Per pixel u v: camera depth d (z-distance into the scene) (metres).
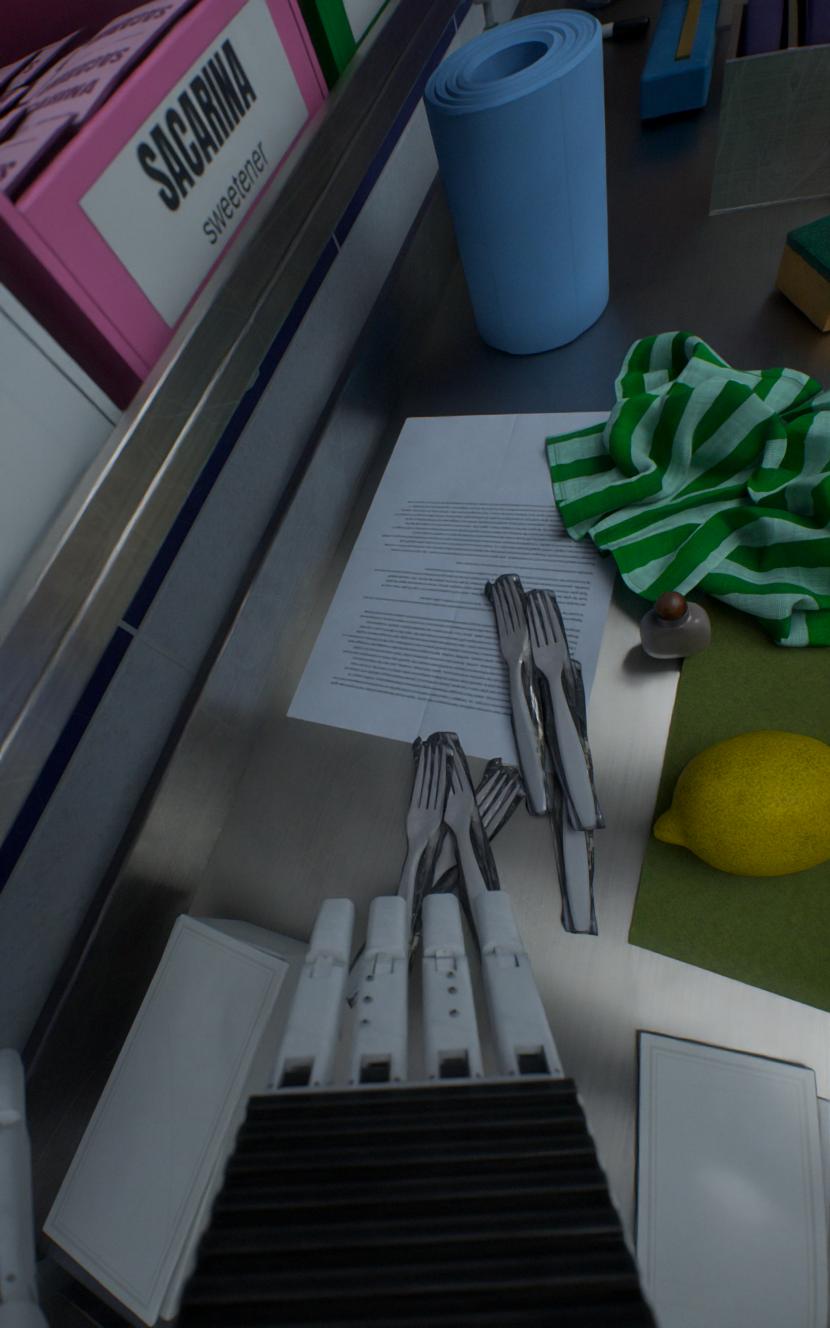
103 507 0.137
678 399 0.404
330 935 0.195
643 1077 0.295
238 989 0.313
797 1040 0.288
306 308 0.537
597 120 0.428
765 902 0.315
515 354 0.574
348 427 0.521
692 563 0.395
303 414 0.557
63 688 0.135
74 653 0.136
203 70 0.155
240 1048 0.300
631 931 0.329
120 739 0.422
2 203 0.118
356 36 0.211
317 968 0.182
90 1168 0.297
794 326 0.481
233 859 0.432
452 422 0.559
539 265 0.488
